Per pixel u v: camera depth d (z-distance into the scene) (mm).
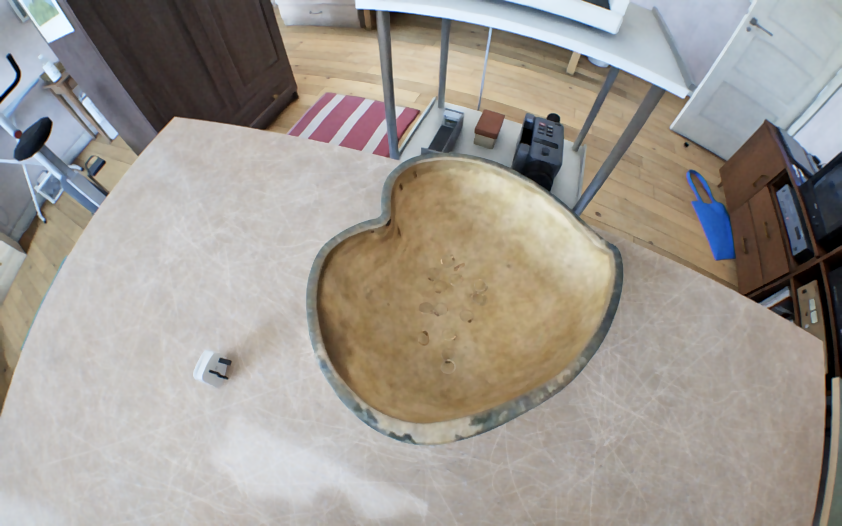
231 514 336
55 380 386
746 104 1348
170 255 502
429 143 846
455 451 387
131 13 649
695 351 436
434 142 832
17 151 558
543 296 434
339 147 602
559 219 373
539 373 344
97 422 367
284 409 405
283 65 1585
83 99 1443
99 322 443
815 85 889
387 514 351
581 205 608
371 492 363
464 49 2162
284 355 436
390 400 316
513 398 270
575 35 324
